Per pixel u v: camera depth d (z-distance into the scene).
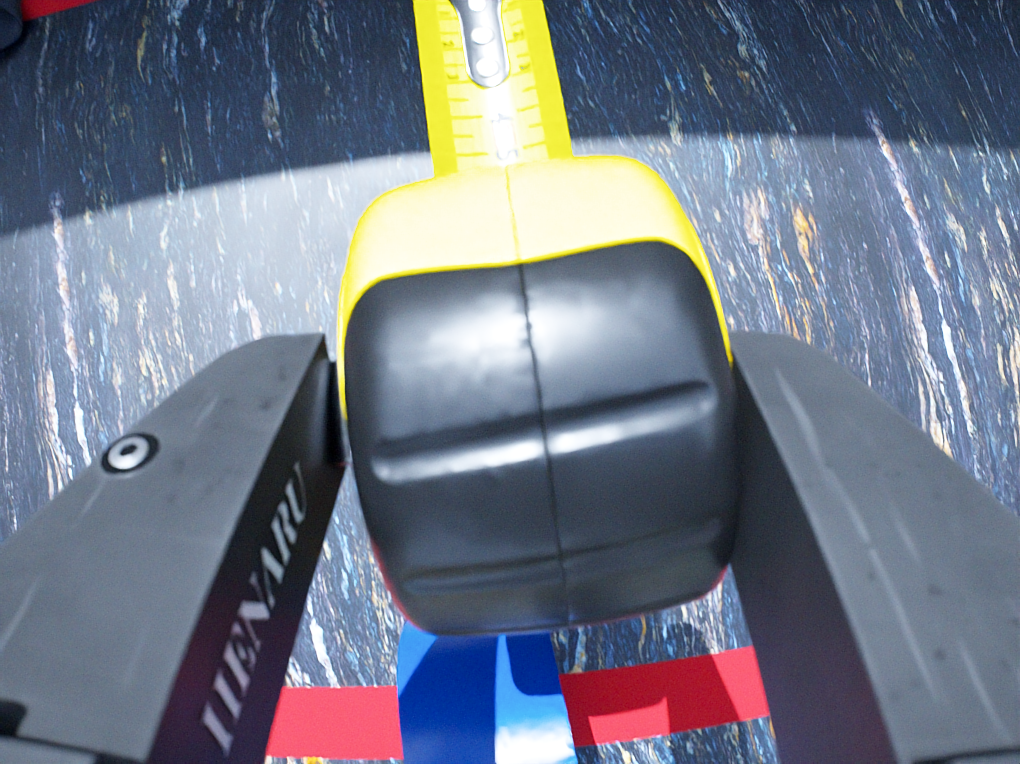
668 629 0.279
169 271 0.292
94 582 0.058
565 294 0.077
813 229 0.292
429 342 0.077
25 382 0.289
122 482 0.071
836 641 0.055
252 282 0.292
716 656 0.278
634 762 0.274
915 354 0.288
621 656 0.278
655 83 0.298
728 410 0.077
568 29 0.300
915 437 0.075
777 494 0.074
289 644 0.079
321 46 0.301
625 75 0.298
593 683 0.277
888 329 0.289
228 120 0.298
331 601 0.281
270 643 0.073
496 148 0.153
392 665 0.279
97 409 0.288
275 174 0.295
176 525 0.065
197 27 0.303
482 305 0.077
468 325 0.076
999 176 0.295
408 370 0.077
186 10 0.304
